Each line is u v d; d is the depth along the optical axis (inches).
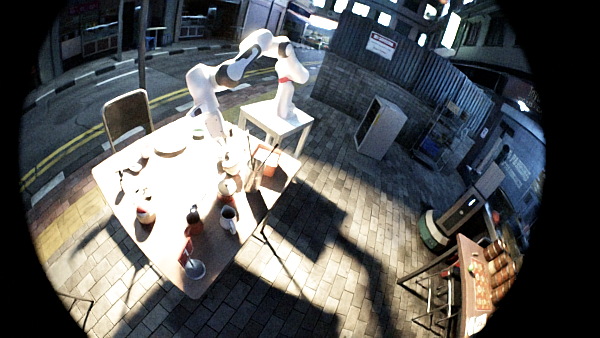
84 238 29.88
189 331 26.37
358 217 69.15
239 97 123.78
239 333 29.96
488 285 17.49
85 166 46.91
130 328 19.74
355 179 87.75
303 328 34.01
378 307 40.27
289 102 51.04
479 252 26.80
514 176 61.75
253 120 50.06
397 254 57.76
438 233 57.80
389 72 122.78
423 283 47.39
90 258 27.08
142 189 23.26
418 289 45.38
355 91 140.41
